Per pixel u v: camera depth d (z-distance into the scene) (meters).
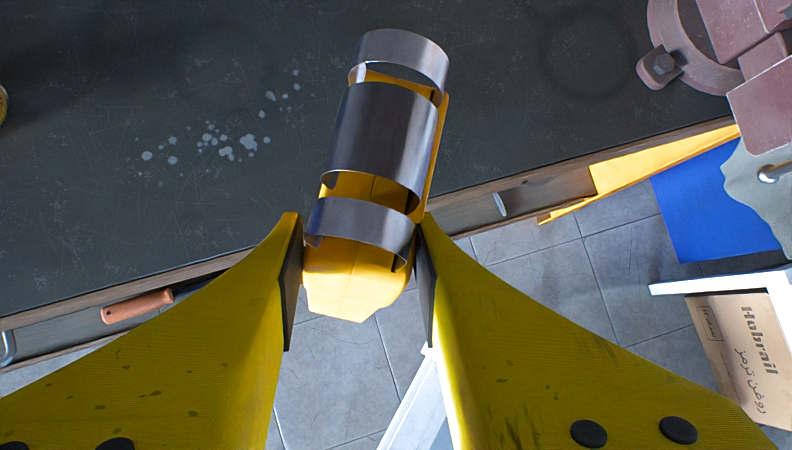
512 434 0.069
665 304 1.440
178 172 0.490
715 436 0.069
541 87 0.544
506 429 0.070
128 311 0.992
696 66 0.548
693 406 0.074
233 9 0.517
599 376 0.080
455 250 0.123
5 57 0.486
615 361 0.084
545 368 0.081
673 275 1.454
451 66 0.535
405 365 1.338
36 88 0.485
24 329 0.999
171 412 0.070
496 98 0.536
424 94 0.150
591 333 0.092
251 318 0.093
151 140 0.491
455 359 0.090
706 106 0.563
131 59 0.499
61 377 0.077
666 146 0.916
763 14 0.477
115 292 0.470
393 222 0.118
